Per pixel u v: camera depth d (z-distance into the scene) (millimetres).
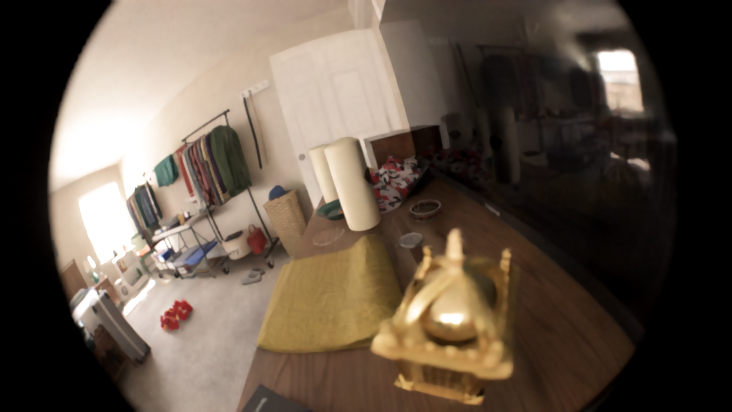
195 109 1756
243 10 985
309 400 103
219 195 1638
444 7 154
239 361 776
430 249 117
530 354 85
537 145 122
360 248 286
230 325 1094
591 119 59
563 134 89
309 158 1873
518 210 171
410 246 285
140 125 1538
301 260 320
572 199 93
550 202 120
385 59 1763
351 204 373
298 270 293
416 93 385
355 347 157
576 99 66
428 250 117
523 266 178
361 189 366
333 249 353
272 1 1045
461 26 150
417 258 263
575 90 64
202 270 1819
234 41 1389
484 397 72
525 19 71
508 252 89
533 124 119
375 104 1772
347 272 264
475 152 236
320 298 227
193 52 1131
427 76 298
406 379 97
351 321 174
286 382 122
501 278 91
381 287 202
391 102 1808
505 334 61
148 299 1360
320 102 1730
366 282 213
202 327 1043
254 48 1617
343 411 91
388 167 554
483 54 143
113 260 1308
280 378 126
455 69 207
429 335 79
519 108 129
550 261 161
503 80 134
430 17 195
